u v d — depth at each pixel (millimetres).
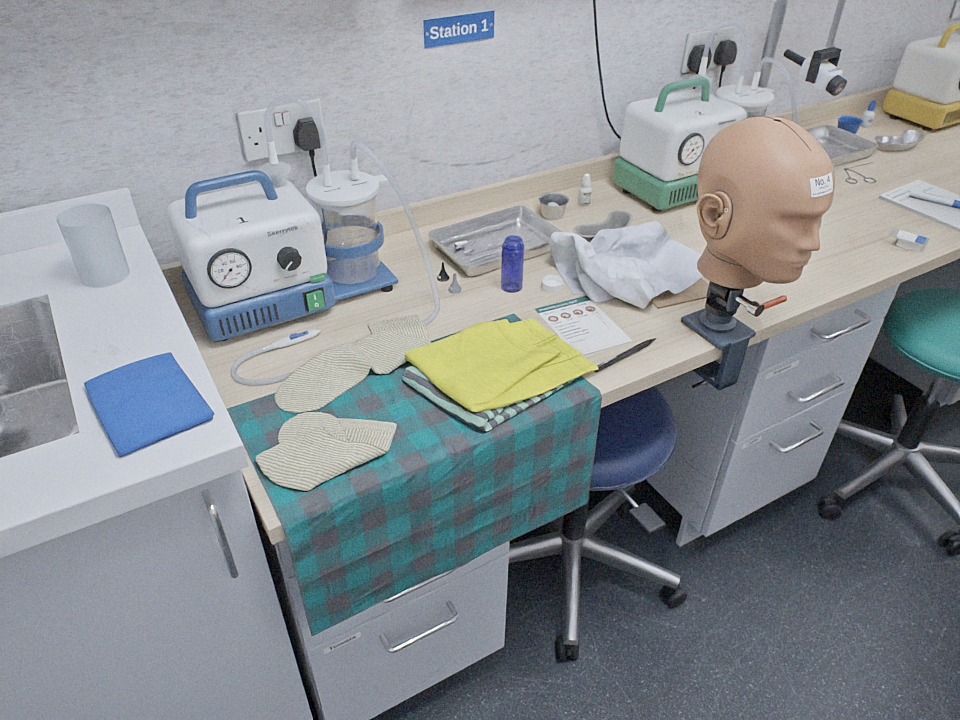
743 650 1601
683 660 1582
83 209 1155
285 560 1006
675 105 1509
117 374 887
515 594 1707
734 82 1774
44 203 1152
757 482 1686
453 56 1365
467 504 1071
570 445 1126
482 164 1533
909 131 1867
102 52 1079
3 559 777
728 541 1829
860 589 1723
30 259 1124
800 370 1481
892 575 1754
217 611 994
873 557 1794
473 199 1530
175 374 888
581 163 1634
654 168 1506
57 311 1016
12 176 1109
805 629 1641
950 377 1594
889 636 1629
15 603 817
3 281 1075
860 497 1943
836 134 1865
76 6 1033
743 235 1029
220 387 1107
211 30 1136
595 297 1287
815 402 1604
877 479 1994
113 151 1161
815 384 1553
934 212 1553
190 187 1091
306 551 949
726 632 1634
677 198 1531
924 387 2123
